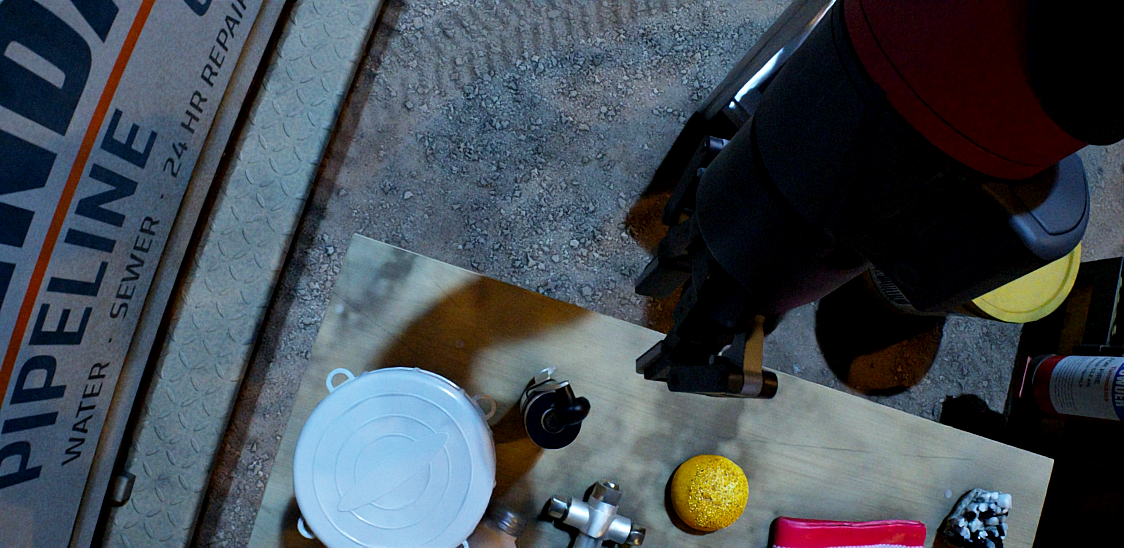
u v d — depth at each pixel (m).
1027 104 0.157
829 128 0.200
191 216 0.878
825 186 0.210
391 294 0.639
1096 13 0.131
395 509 0.425
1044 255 0.185
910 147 0.183
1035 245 0.182
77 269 0.646
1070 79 0.144
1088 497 1.594
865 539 0.661
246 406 1.363
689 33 1.555
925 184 0.190
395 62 1.462
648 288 0.396
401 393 0.431
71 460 0.728
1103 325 1.354
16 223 0.535
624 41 1.533
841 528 0.652
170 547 0.954
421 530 0.426
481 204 1.460
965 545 0.663
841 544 0.658
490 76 1.486
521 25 1.505
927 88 0.170
